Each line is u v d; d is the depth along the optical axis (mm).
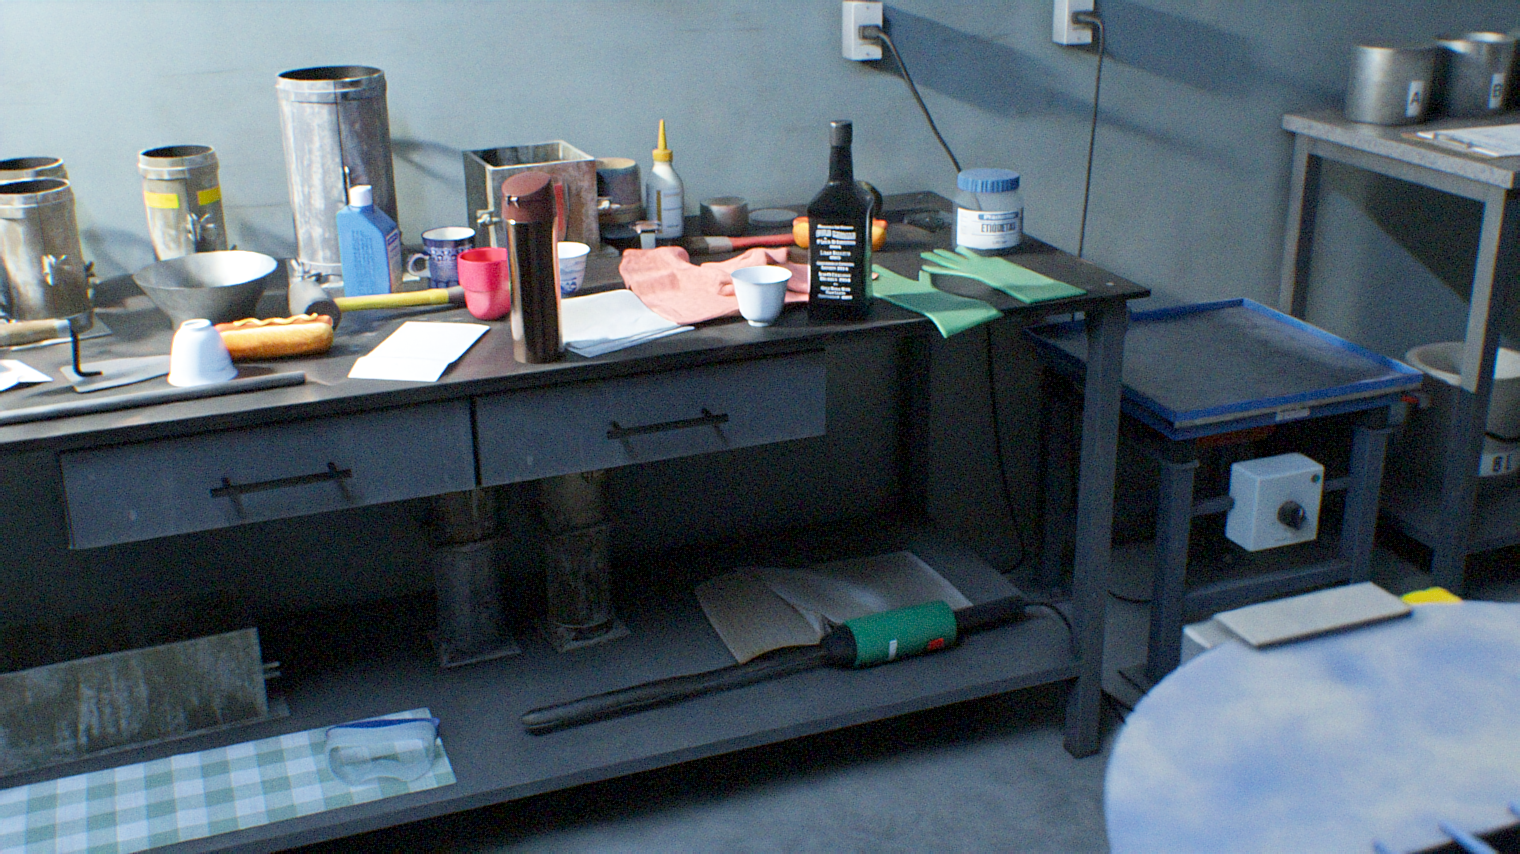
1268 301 3432
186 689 2466
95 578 2745
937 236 2742
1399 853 952
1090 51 3089
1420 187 3477
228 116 2581
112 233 2576
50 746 2413
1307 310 3477
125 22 2484
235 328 2169
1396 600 1245
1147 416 2819
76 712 2412
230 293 2273
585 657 2703
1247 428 2796
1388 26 3312
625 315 2317
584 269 2427
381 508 2884
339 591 2907
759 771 2709
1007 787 2655
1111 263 3262
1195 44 3165
